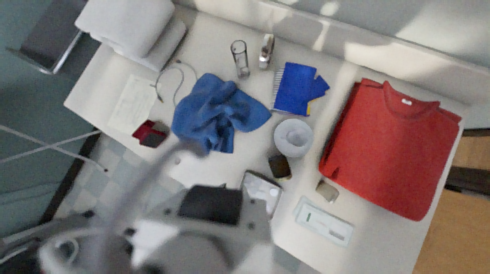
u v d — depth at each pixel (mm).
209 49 430
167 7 352
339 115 349
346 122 311
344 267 296
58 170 1271
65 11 867
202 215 103
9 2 713
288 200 332
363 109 311
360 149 301
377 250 294
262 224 103
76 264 935
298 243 315
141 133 356
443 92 316
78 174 1438
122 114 432
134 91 440
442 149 279
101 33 325
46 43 856
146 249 93
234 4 368
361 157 298
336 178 294
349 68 364
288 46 397
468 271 662
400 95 312
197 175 371
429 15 227
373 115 309
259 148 361
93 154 1452
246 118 369
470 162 1016
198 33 445
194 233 91
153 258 63
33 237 948
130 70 457
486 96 277
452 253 735
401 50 278
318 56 381
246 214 115
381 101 313
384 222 300
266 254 84
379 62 326
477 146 1026
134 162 1375
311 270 1040
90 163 1440
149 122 377
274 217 330
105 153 1435
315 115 356
